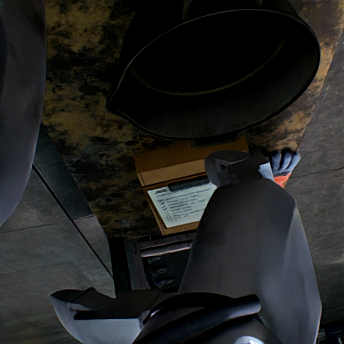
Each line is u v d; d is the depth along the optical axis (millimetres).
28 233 2042
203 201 1295
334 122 1649
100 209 1353
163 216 1340
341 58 1323
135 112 827
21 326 3711
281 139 1172
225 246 180
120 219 1447
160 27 652
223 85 920
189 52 816
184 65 845
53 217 1938
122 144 1057
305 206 2376
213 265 177
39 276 2619
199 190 1224
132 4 704
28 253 2262
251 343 146
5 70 210
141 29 686
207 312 140
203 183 1165
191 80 888
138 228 1543
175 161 1086
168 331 134
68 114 920
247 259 173
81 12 700
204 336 141
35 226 1995
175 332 134
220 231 188
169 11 657
